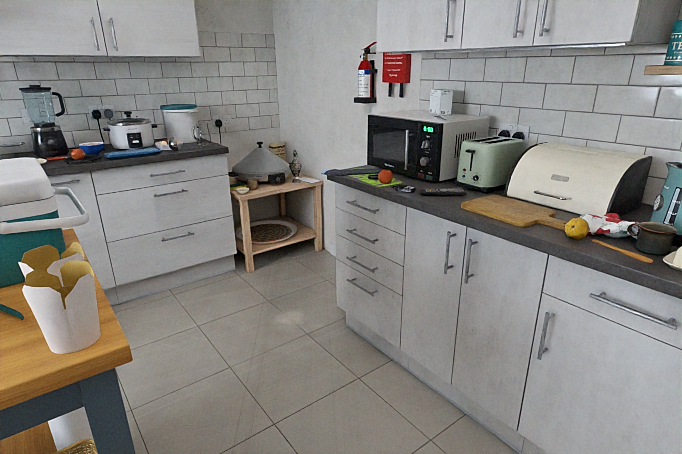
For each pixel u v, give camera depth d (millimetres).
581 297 1244
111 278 2561
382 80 2447
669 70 1279
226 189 2847
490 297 1506
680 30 1265
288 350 2239
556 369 1362
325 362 2147
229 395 1939
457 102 2120
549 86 1747
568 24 1350
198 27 3002
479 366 1620
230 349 2252
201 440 1709
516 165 1651
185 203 2705
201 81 3108
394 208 1803
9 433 778
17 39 2198
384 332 2060
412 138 1871
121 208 2486
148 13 2513
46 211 1041
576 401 1332
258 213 3709
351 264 2156
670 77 1429
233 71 3228
